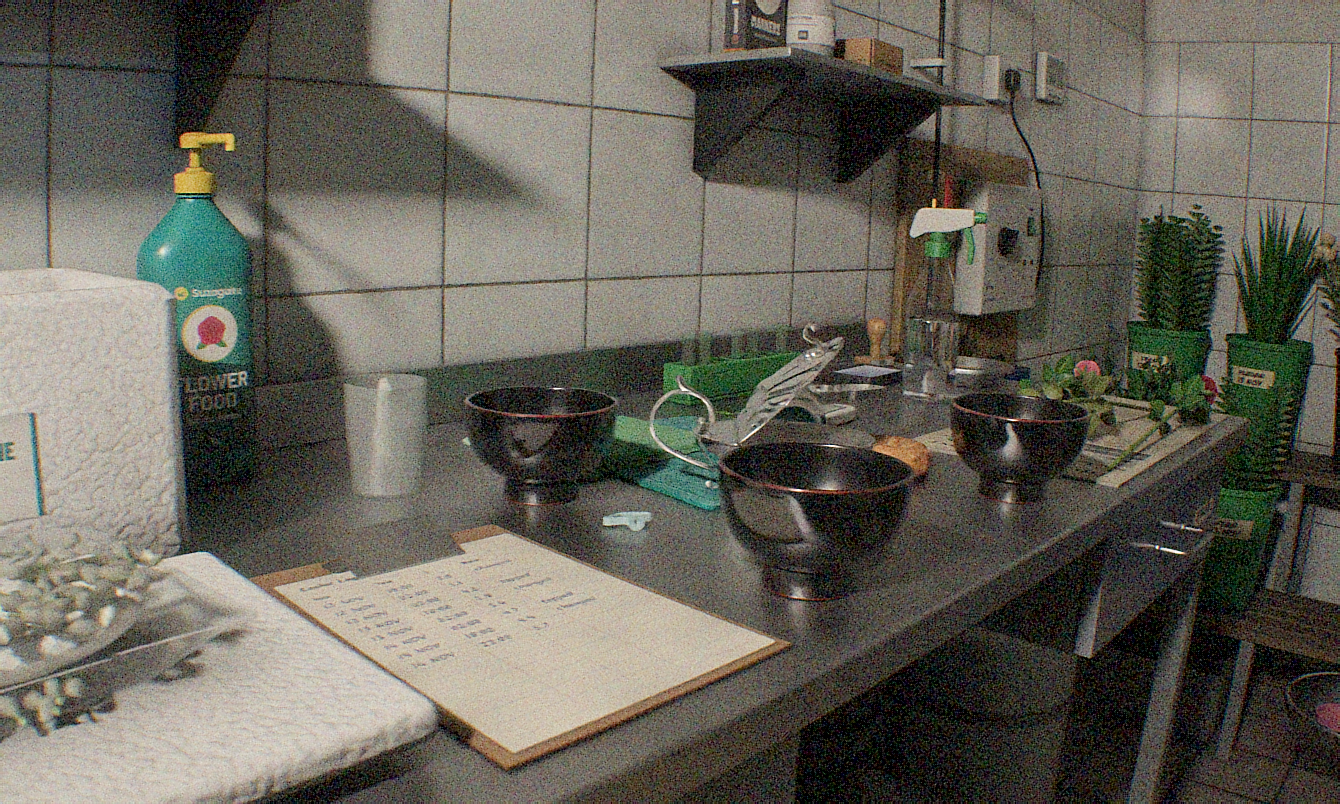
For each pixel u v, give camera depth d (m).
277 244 0.897
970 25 1.779
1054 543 0.735
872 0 1.537
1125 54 2.399
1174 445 1.048
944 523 0.769
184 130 0.787
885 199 1.637
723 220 1.350
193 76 0.767
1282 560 2.132
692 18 1.252
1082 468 0.938
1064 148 2.162
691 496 0.806
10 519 0.504
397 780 0.391
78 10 0.725
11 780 0.303
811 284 1.517
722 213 1.347
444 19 0.990
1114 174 2.420
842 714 1.152
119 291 0.544
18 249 0.723
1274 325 2.142
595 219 1.184
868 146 1.485
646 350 1.257
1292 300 2.207
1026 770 1.698
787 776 0.533
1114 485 0.884
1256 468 1.984
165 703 0.373
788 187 1.444
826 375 1.386
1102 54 2.280
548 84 1.102
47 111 0.722
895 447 0.882
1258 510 1.953
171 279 0.735
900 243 1.669
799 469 0.679
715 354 1.354
